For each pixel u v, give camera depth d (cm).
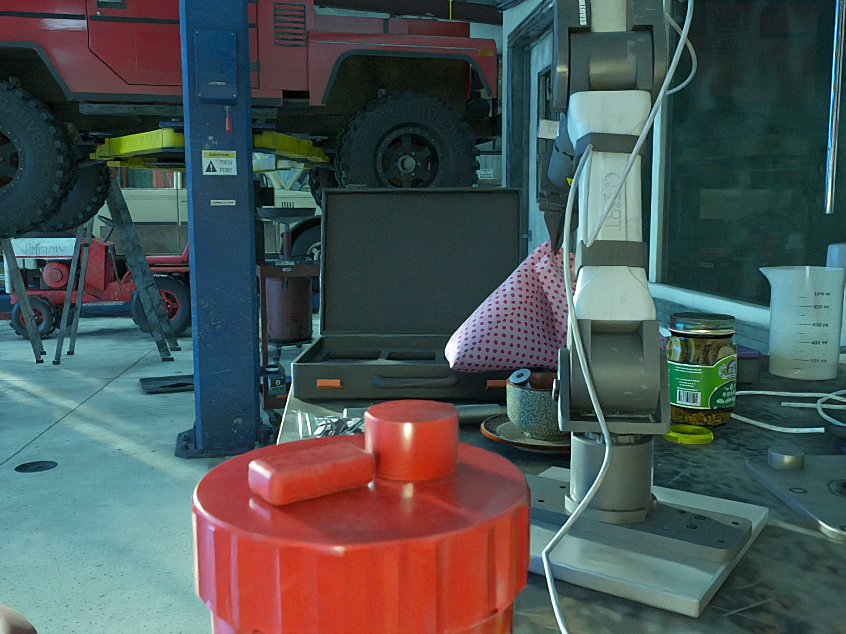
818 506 67.6
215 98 359.3
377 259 137.5
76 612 232.3
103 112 428.9
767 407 105.5
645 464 60.8
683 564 55.6
